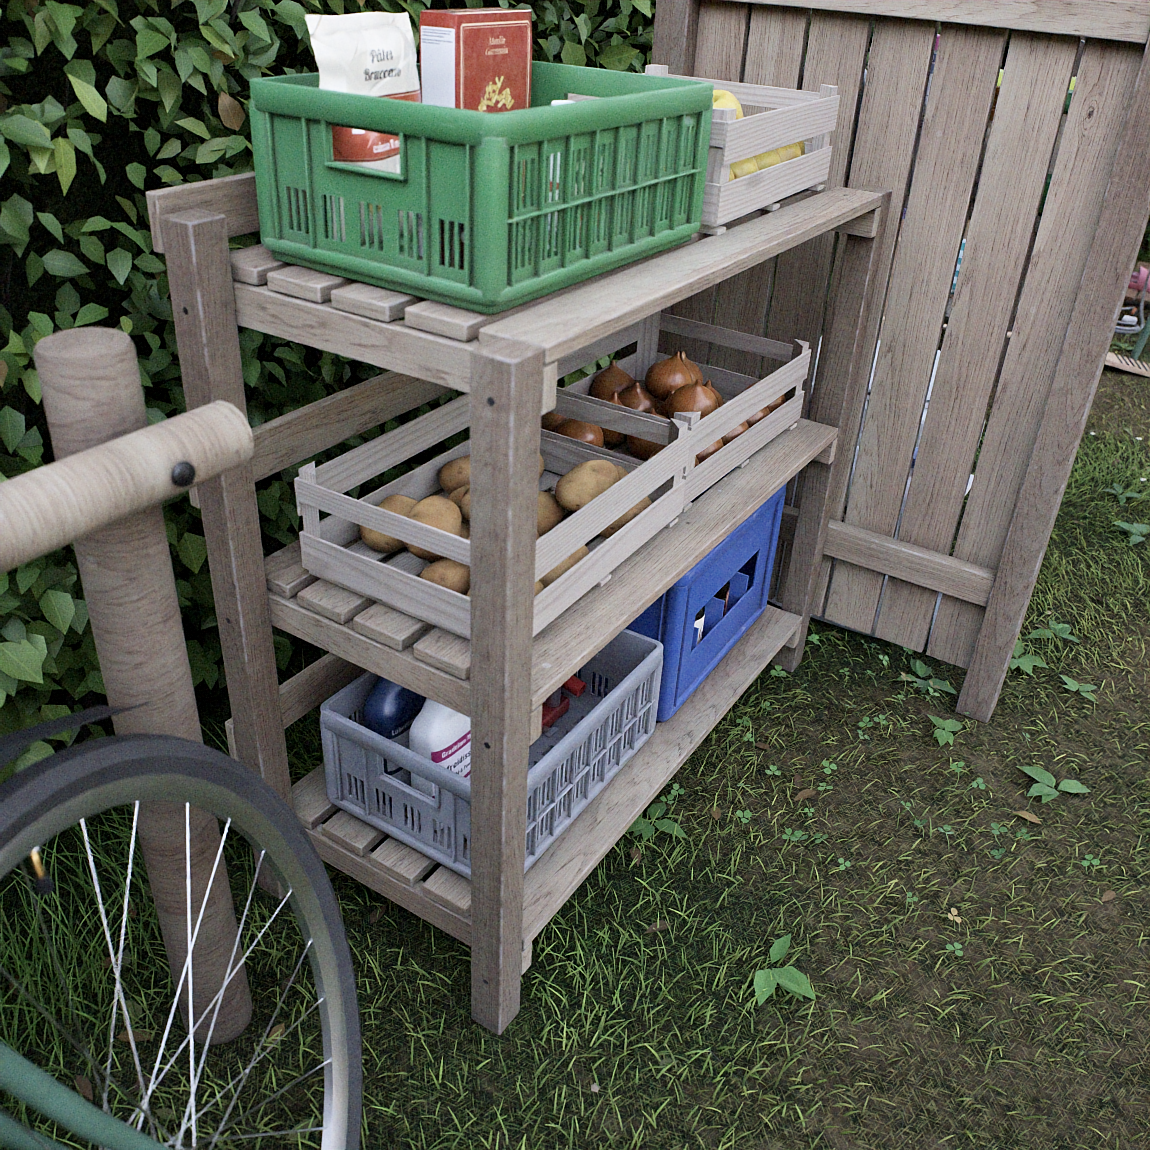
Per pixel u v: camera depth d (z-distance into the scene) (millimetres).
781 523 1952
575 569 1186
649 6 2039
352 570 1199
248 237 1475
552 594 1155
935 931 1474
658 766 1550
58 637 1368
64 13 1082
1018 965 1429
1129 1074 1290
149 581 937
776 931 1460
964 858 1598
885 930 1472
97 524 798
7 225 1074
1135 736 1872
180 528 1499
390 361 983
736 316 1859
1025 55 1451
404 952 1401
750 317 1846
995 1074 1284
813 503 1813
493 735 1058
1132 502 2700
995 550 1781
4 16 1151
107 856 1495
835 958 1427
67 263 1158
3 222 1071
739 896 1514
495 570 959
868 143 1616
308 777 1492
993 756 1807
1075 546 2454
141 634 954
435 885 1336
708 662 1730
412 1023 1309
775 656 1992
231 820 960
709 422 1408
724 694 1706
